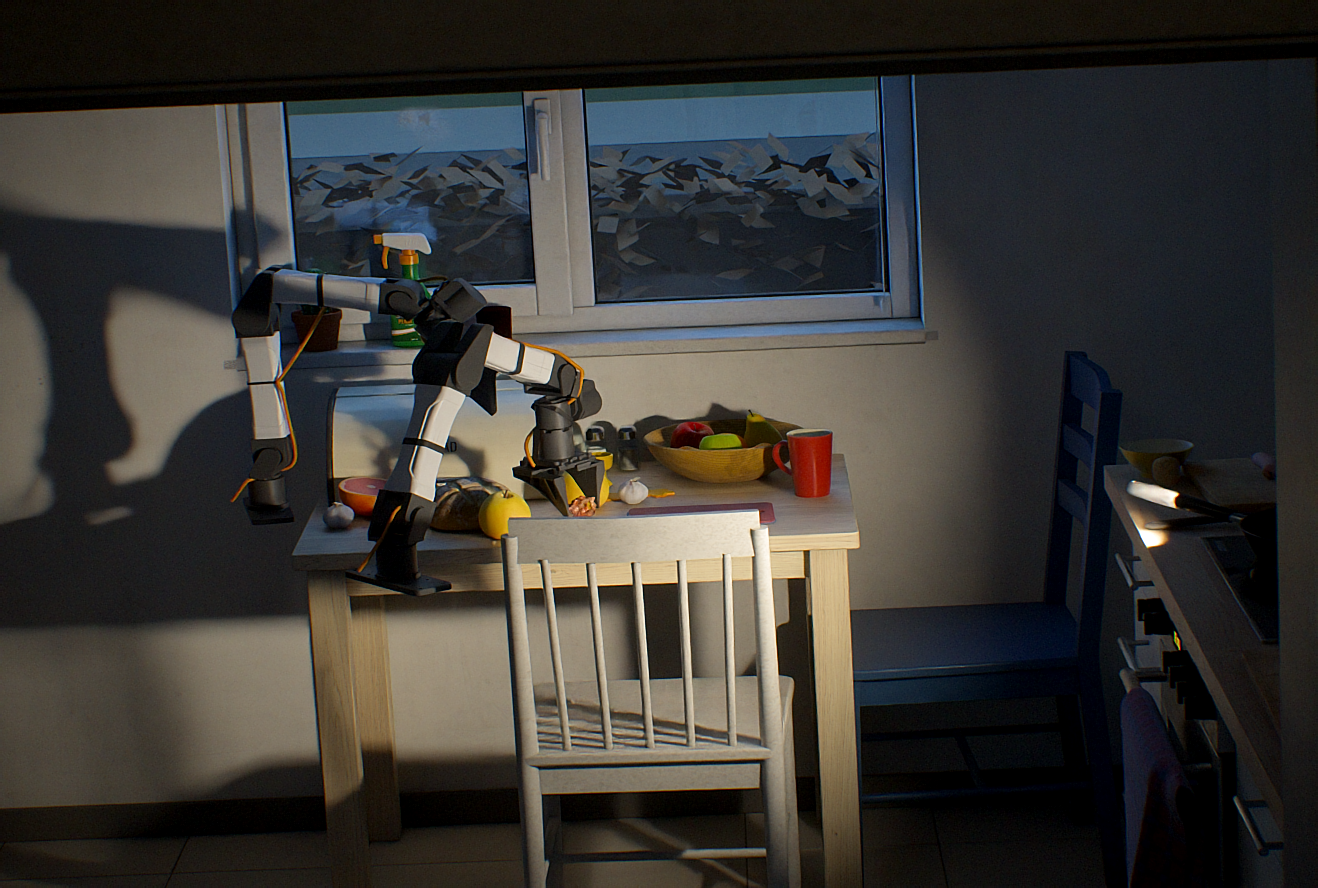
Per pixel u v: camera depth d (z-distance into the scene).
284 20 1.669
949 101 6.434
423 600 6.652
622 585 6.641
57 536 6.632
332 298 6.154
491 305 6.625
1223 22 1.667
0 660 6.686
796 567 5.984
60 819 6.740
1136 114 6.435
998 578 6.630
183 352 6.552
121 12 1.668
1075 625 6.314
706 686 6.027
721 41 1.671
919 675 6.092
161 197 6.488
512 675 5.635
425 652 6.674
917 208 6.559
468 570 5.991
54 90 1.691
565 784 5.693
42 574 6.648
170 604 6.659
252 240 6.625
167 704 6.702
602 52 1.673
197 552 6.636
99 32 1.671
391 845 6.631
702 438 6.401
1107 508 6.049
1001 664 6.099
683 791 6.715
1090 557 6.066
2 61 1.676
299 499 6.611
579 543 5.544
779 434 6.413
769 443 6.393
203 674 6.688
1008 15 1.666
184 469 6.601
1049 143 6.449
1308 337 1.871
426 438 5.711
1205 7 1.664
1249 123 6.437
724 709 5.883
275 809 6.731
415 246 6.550
